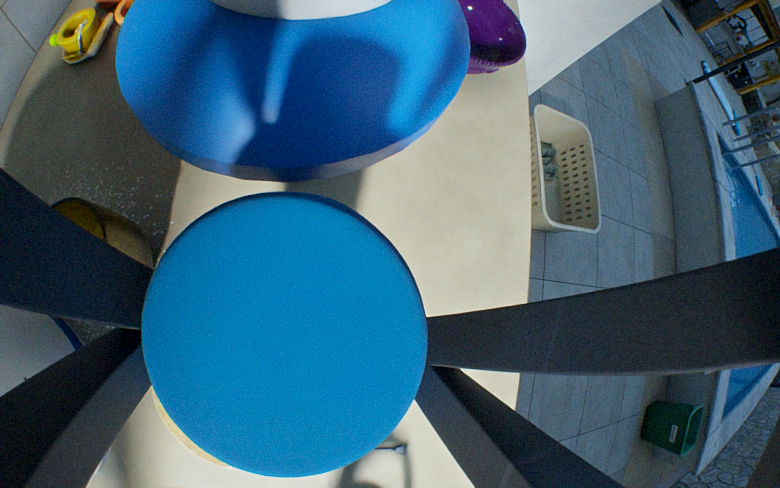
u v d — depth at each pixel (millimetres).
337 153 111
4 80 104
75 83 172
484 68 296
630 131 1969
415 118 122
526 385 1381
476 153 318
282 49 84
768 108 1499
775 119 5056
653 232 1926
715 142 1805
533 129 1269
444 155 304
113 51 189
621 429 1647
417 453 264
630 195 1846
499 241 316
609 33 737
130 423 177
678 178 2066
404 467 258
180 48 74
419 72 111
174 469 186
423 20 105
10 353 79
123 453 168
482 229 310
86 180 181
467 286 298
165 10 70
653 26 2828
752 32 4967
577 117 1722
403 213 283
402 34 101
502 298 311
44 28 132
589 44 814
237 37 78
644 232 1872
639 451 1736
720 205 1658
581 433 1501
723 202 1677
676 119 2050
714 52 4793
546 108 1273
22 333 99
